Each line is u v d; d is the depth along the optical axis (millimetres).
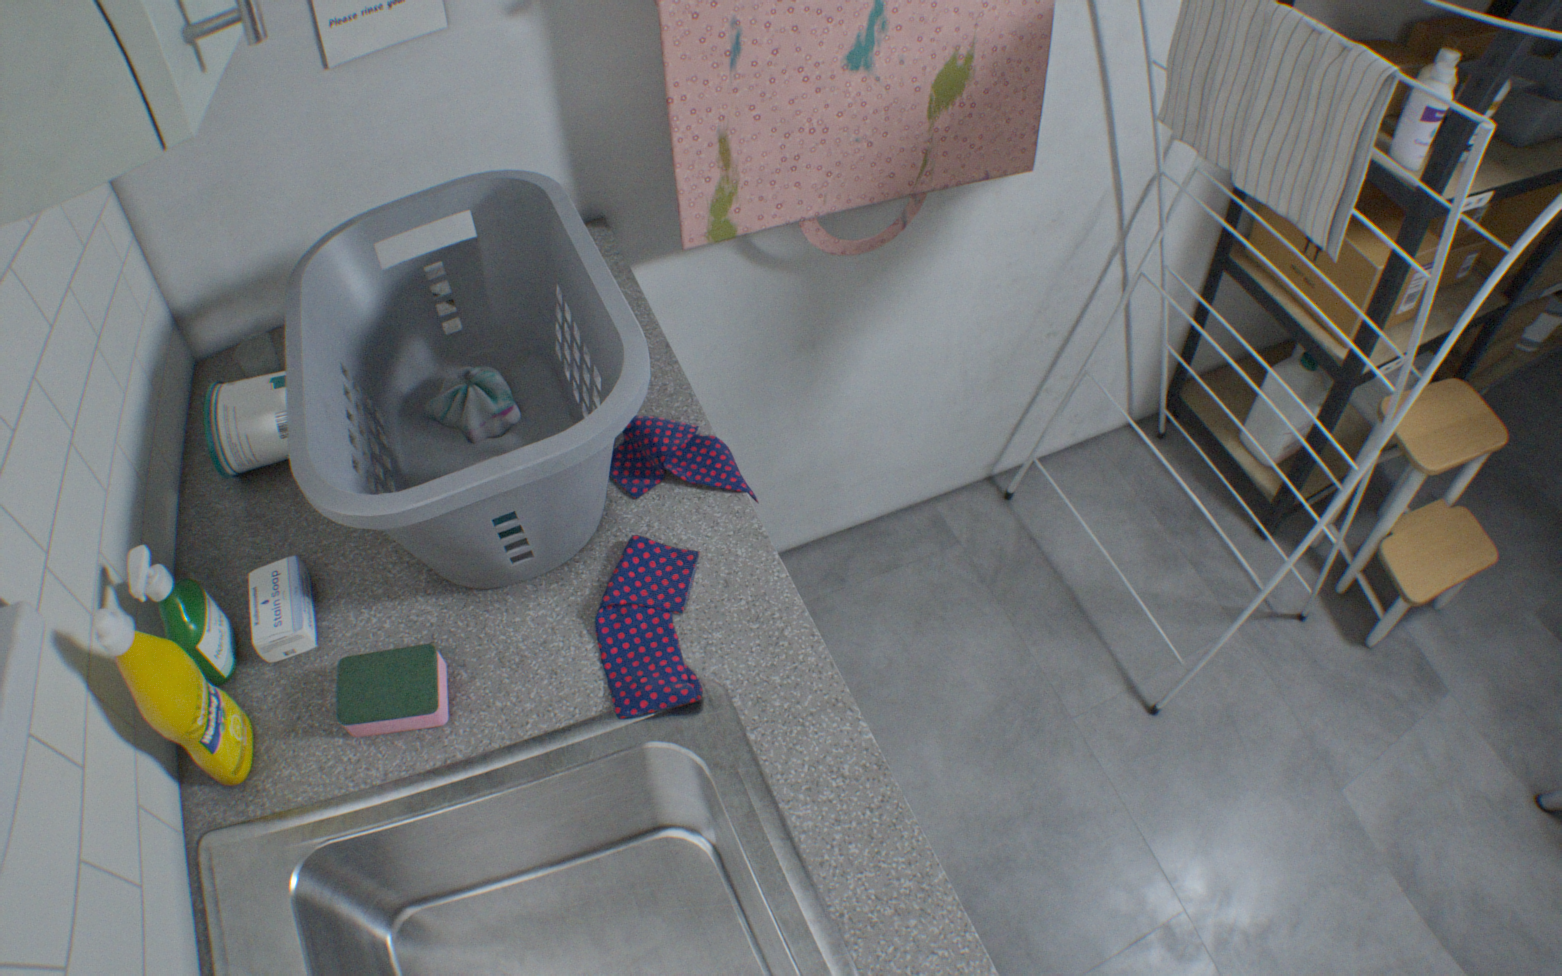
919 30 1011
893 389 1661
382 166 967
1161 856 1425
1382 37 1414
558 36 940
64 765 471
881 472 1840
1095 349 1697
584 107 1027
